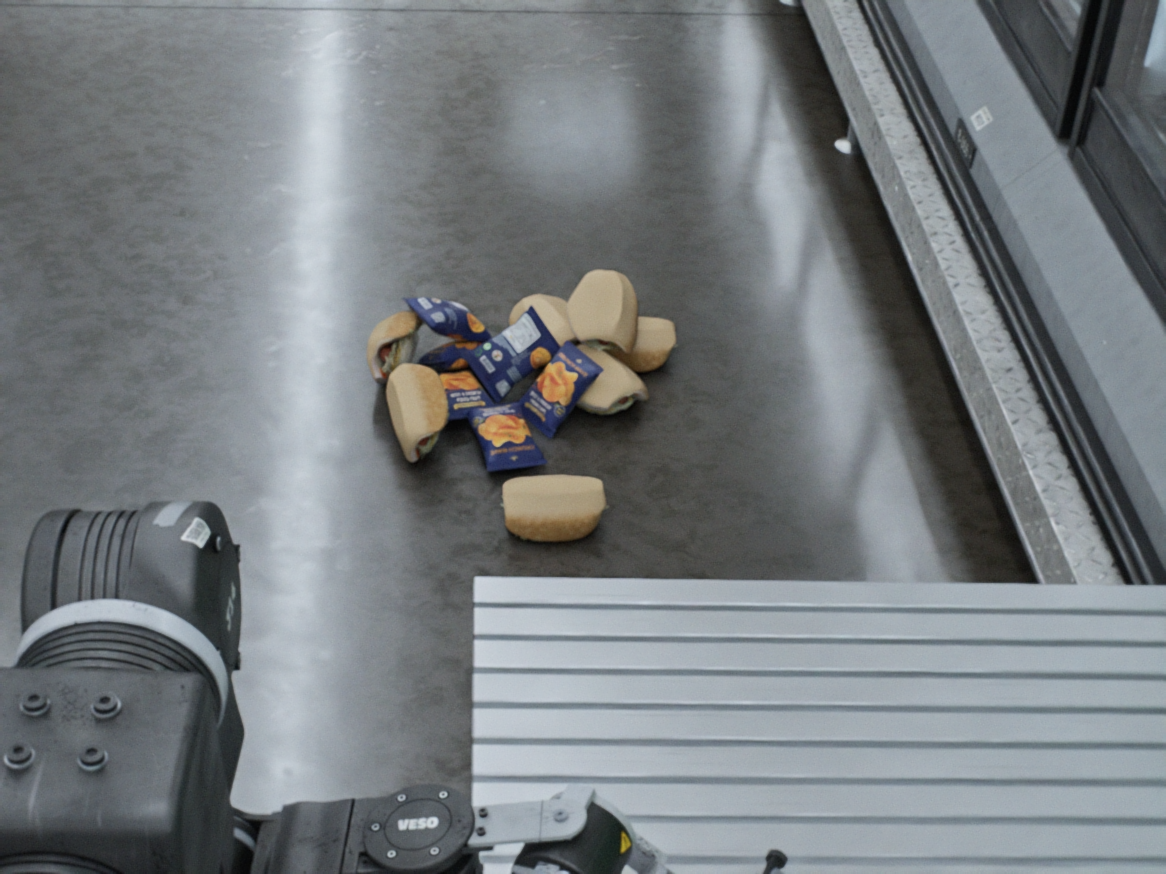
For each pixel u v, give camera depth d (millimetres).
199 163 3657
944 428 3099
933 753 1486
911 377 3210
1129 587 1656
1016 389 2831
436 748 2481
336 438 2994
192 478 2897
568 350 3058
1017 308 2933
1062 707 1537
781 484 2960
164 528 933
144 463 2919
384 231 3495
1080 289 2822
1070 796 1457
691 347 3247
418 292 3338
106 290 3293
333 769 2443
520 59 4082
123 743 801
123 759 794
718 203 3639
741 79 4061
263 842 1102
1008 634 1599
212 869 870
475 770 1447
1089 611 1634
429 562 2771
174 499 2855
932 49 3500
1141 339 2671
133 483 2880
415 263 3413
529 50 4119
